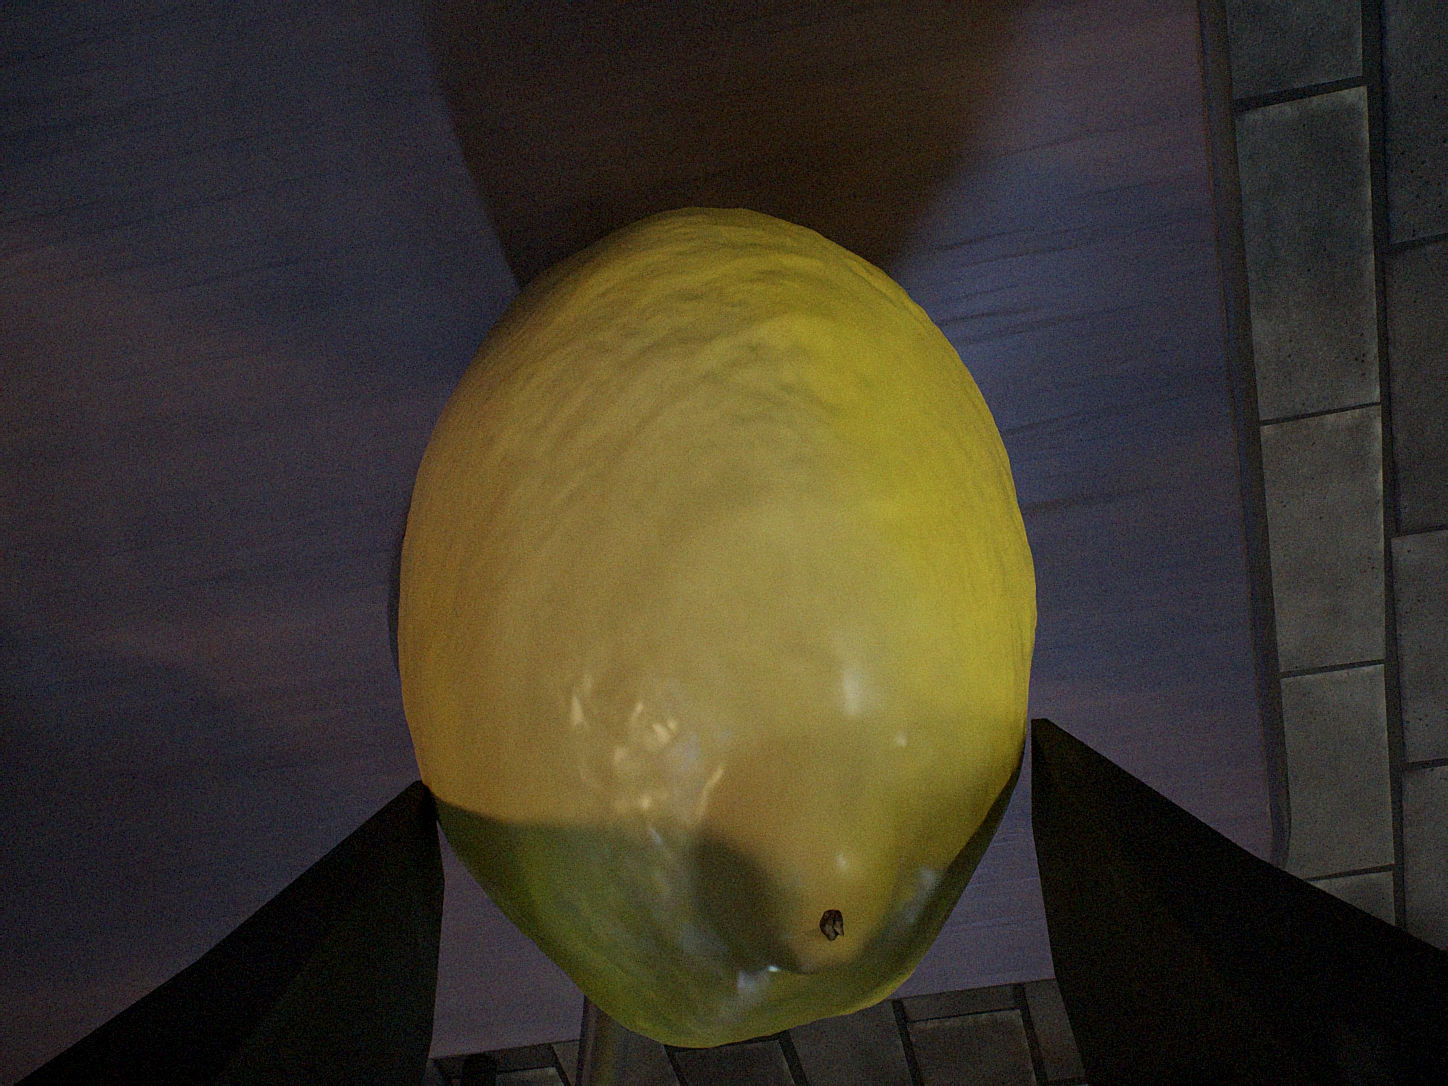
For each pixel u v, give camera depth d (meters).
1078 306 0.235
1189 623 0.267
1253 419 0.247
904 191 0.226
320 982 0.160
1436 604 1.387
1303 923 0.148
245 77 0.220
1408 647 1.415
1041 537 0.258
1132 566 0.261
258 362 0.245
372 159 0.226
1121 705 0.277
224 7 0.215
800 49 0.215
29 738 0.290
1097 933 0.174
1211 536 0.257
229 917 0.315
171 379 0.248
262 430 0.252
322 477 0.257
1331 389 1.274
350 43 0.217
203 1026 0.148
